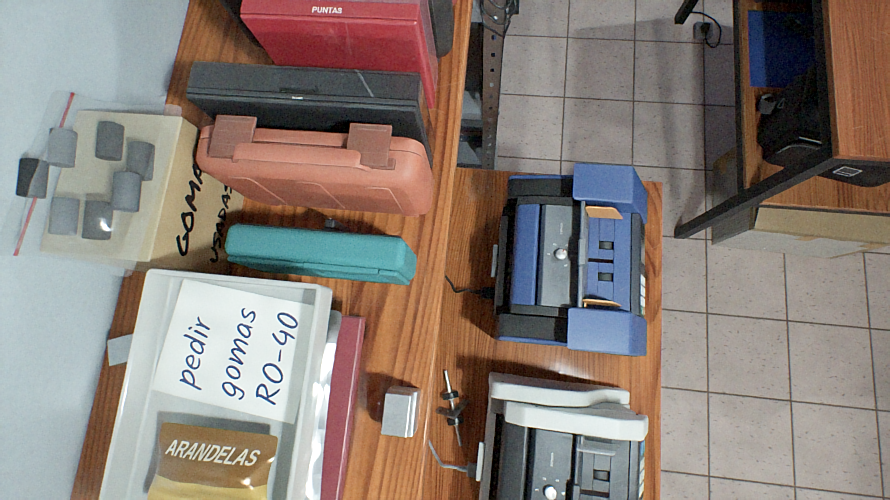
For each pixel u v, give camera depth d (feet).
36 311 1.168
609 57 6.924
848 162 3.517
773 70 4.802
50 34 1.145
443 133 1.449
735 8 5.124
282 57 1.260
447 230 1.388
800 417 5.744
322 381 1.033
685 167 6.497
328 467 1.097
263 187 1.212
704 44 6.861
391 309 1.347
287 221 1.426
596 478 2.680
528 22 7.141
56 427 1.251
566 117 6.777
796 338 5.934
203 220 1.254
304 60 1.264
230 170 1.121
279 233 1.171
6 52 1.047
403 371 1.309
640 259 2.875
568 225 2.852
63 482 1.286
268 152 1.066
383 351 1.324
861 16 3.575
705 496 5.640
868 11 3.580
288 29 1.135
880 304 5.946
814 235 5.239
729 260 6.194
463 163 4.594
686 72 6.787
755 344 5.955
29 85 1.104
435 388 3.683
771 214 5.224
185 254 1.191
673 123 6.641
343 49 1.195
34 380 1.178
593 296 2.835
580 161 6.631
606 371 3.617
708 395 5.877
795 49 4.832
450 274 3.862
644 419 2.713
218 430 0.939
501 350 3.706
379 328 1.338
